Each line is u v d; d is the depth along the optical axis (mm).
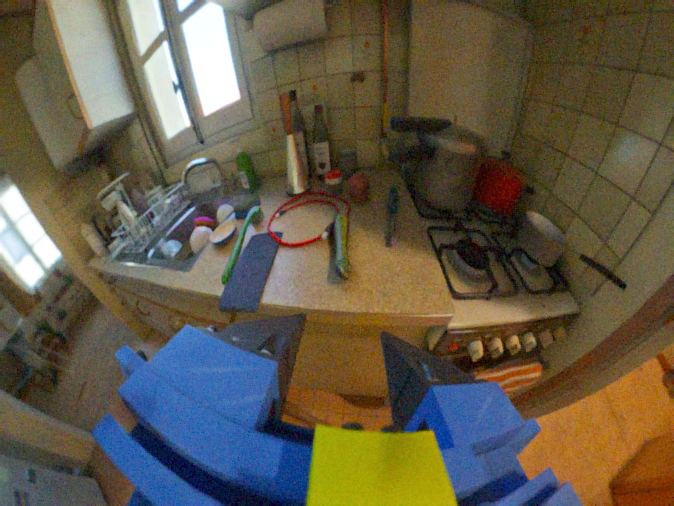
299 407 884
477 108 421
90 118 280
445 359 334
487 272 285
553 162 265
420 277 294
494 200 407
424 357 79
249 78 534
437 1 272
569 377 200
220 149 700
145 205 527
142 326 1131
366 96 526
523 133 361
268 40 343
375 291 286
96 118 309
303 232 421
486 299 284
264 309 302
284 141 659
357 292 289
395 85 486
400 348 88
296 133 538
